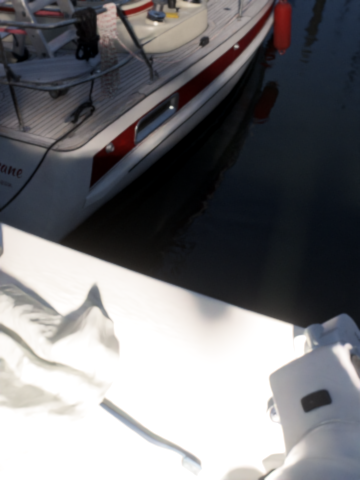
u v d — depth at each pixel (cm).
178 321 66.6
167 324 66.2
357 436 19.4
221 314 67.6
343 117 420.0
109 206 315.9
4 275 72.7
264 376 59.6
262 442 52.6
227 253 283.3
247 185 335.7
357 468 16.7
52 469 49.8
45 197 212.3
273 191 330.8
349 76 495.3
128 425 53.4
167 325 66.1
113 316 67.2
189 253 283.1
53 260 75.5
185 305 68.9
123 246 287.0
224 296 257.7
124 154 245.7
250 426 54.2
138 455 51.4
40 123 215.7
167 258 279.7
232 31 316.0
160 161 357.3
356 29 629.1
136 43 210.4
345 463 17.0
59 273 73.4
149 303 69.1
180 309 68.3
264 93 452.4
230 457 51.3
